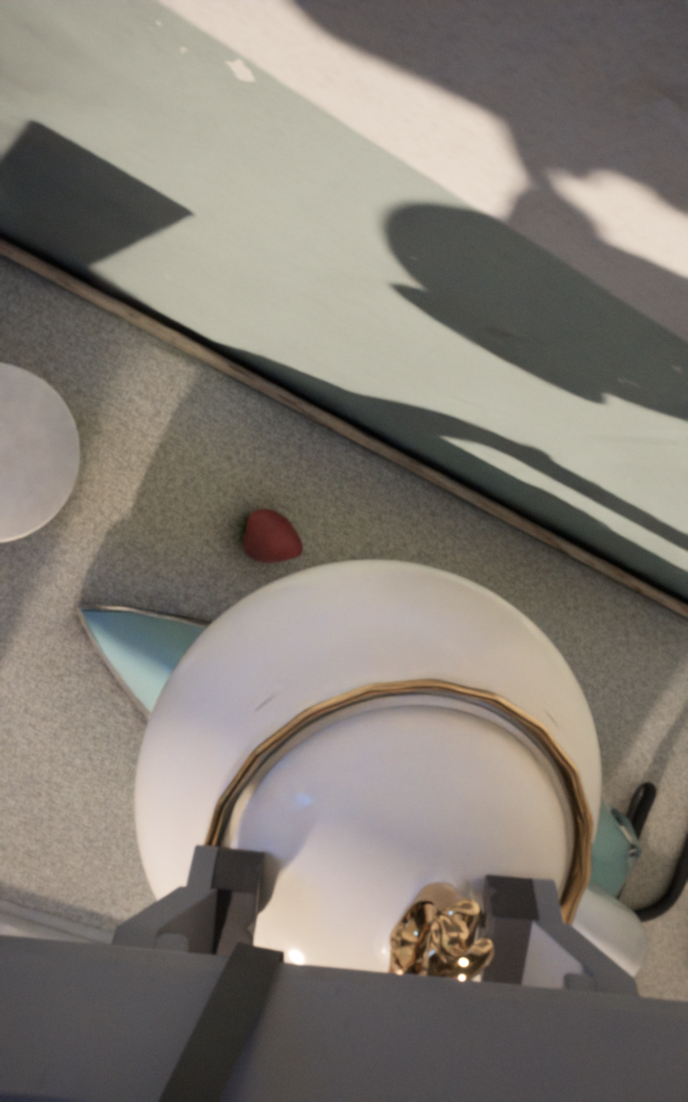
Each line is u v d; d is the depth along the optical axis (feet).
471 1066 0.713
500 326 1.260
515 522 2.227
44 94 1.198
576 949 0.858
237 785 0.945
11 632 1.928
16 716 1.942
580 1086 0.708
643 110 0.736
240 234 1.357
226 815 0.967
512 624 1.035
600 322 1.118
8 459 1.296
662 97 0.713
